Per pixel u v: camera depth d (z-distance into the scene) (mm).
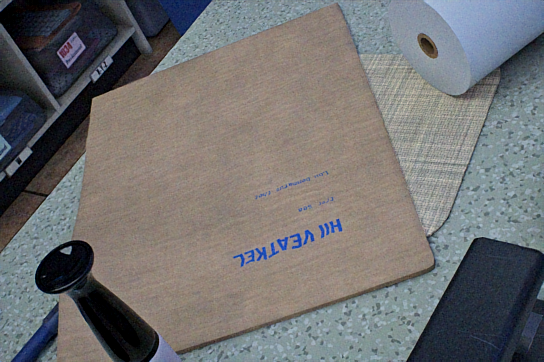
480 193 411
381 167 443
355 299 390
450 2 423
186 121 547
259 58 572
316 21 580
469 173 424
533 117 437
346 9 585
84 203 519
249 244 438
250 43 591
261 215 450
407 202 417
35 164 2216
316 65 537
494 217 396
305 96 516
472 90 468
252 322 398
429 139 451
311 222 432
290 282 408
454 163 430
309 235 426
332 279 399
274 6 626
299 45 565
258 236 439
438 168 432
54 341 443
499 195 405
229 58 586
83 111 2340
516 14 432
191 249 452
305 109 506
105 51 2359
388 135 466
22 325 462
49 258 301
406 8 448
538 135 426
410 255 392
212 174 494
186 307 421
